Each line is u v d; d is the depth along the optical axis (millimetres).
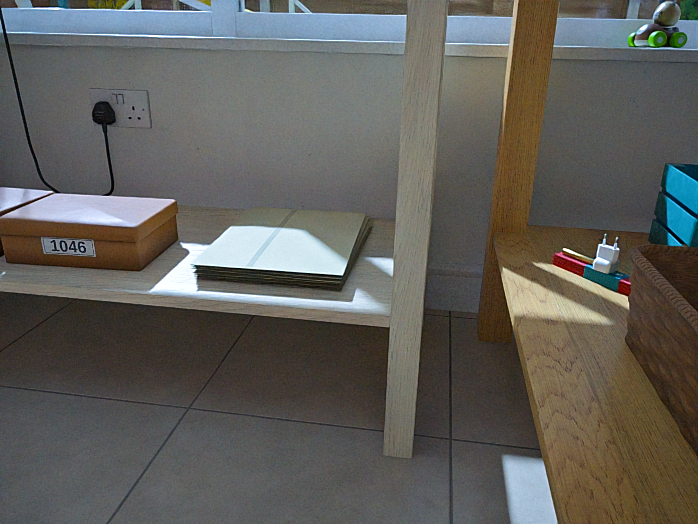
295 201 1351
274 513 775
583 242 1093
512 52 1021
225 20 1351
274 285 895
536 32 1003
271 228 1053
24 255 944
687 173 1015
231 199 1374
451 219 1308
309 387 1057
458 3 5685
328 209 1345
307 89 1252
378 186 1306
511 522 770
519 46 1015
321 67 1231
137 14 1378
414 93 685
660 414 587
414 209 737
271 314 833
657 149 1186
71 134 1378
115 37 1247
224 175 1355
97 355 1144
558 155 1221
